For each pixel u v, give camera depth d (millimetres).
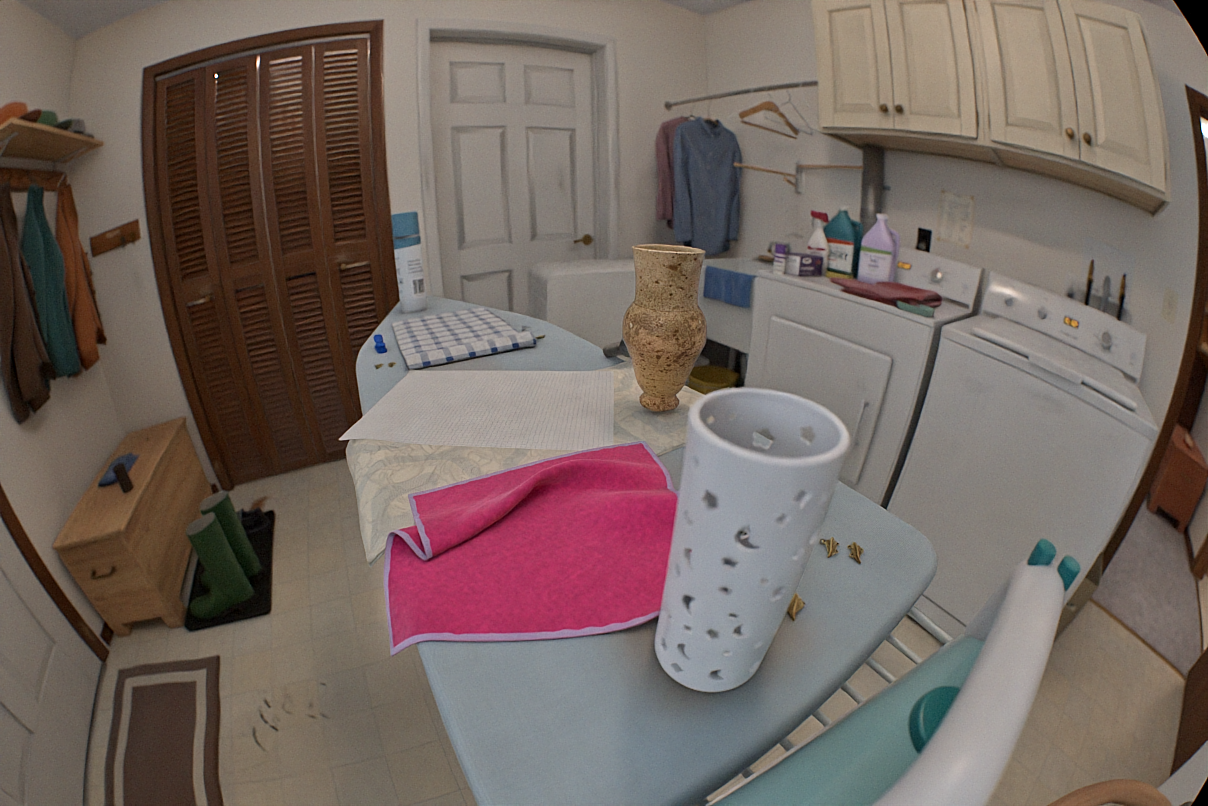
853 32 996
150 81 923
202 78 1071
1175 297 380
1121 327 589
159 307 1377
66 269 886
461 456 419
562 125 2030
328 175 1560
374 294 1876
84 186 949
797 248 2019
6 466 591
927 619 236
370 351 740
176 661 938
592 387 557
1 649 351
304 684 994
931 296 1041
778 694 191
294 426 1934
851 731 130
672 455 414
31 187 577
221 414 1712
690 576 175
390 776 790
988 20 525
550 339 753
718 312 1902
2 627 391
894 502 1114
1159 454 526
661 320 412
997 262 1108
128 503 979
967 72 709
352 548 1536
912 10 746
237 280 1541
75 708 561
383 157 1615
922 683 137
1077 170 563
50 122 526
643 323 420
